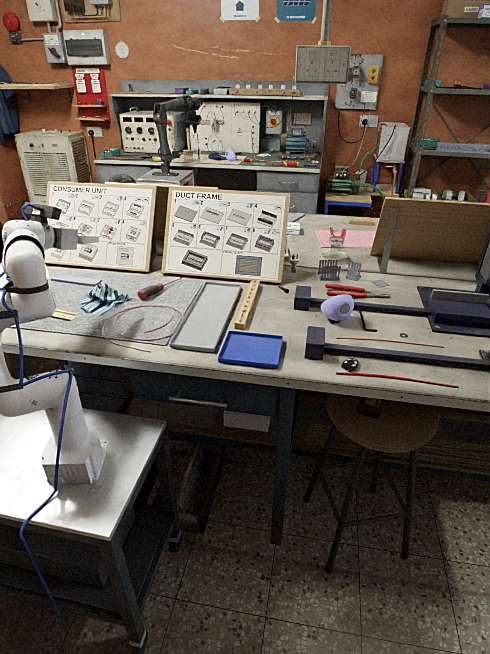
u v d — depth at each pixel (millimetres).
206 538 1577
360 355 1167
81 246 1641
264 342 1209
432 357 1126
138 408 1867
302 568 1483
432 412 1264
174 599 1392
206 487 1768
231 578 1453
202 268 1570
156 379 1234
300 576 1459
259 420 1747
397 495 1475
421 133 3138
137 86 3671
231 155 3252
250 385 1181
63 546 1213
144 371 1226
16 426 1202
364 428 1207
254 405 1217
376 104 3436
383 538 1579
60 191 1649
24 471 1070
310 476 1818
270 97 3319
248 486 1774
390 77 3321
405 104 3398
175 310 1362
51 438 1066
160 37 3463
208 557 1515
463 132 3424
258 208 1532
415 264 1696
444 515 1659
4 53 3739
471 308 1302
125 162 3354
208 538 1577
